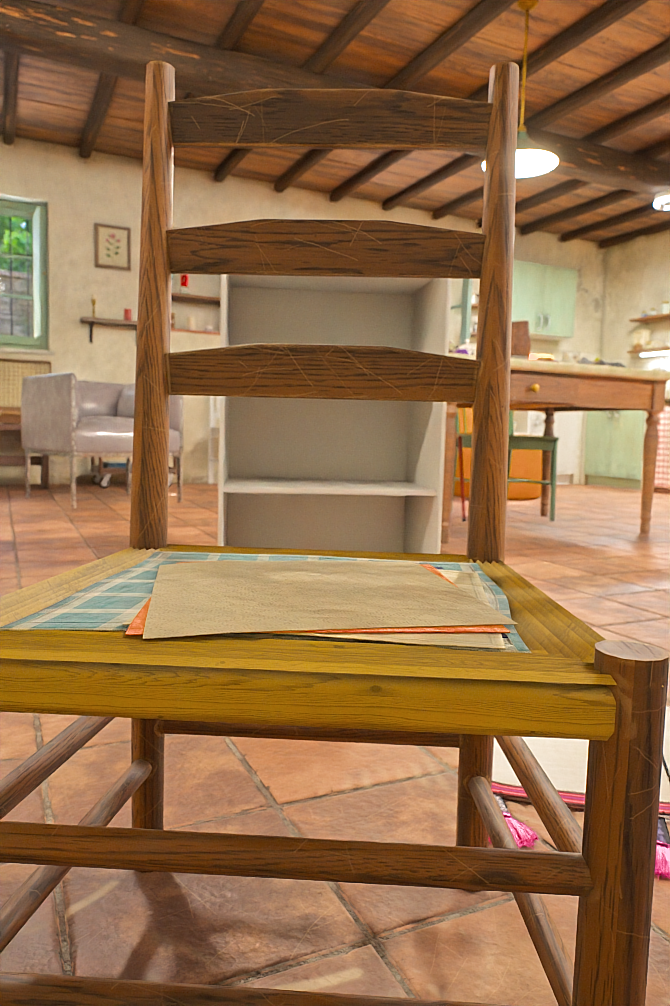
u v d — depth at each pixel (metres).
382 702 0.365
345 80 3.998
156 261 0.702
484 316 0.690
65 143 5.203
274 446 2.018
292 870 0.380
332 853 0.381
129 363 5.595
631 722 0.356
